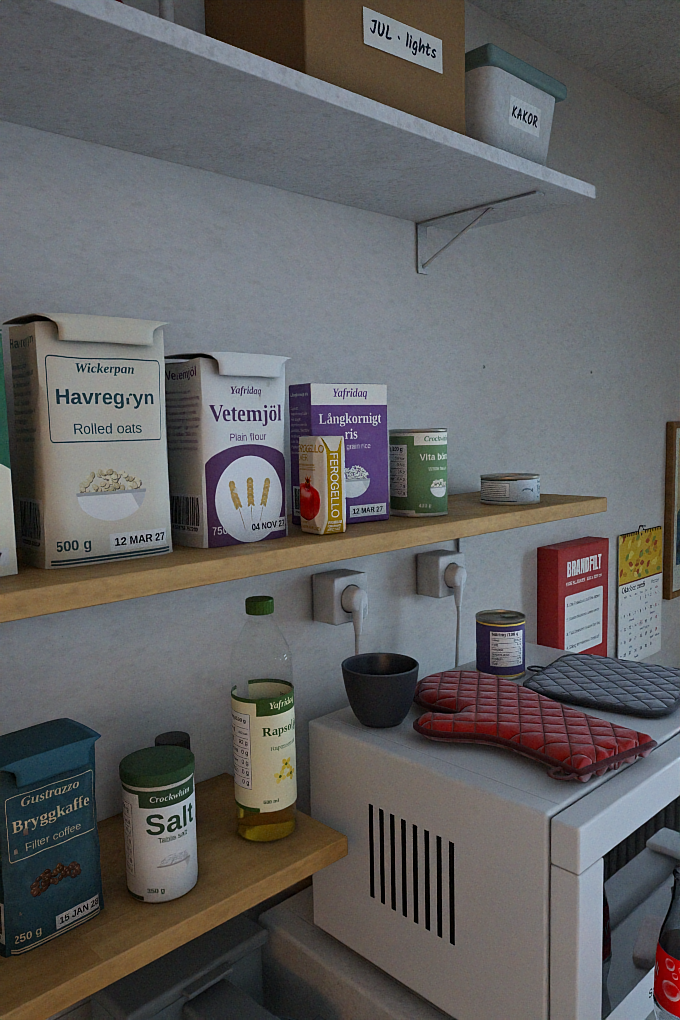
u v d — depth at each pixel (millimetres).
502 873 732
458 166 929
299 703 1079
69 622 842
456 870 773
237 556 712
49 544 664
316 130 806
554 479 1497
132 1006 805
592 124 1514
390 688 870
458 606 1212
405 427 1195
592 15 1287
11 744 669
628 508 1712
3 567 635
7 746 665
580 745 769
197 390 748
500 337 1349
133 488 705
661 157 1720
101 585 621
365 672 947
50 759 656
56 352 652
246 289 976
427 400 1227
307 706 1090
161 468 723
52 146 799
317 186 994
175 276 906
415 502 974
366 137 829
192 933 702
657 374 1770
